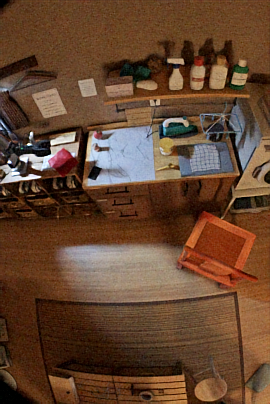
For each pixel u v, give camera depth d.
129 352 1.738
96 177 1.512
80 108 1.478
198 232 1.782
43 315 1.826
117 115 1.611
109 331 1.820
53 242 2.161
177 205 2.005
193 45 1.129
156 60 1.138
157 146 1.628
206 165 1.558
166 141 1.545
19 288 1.918
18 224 2.222
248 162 1.457
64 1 0.720
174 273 2.079
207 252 1.722
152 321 1.882
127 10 0.869
